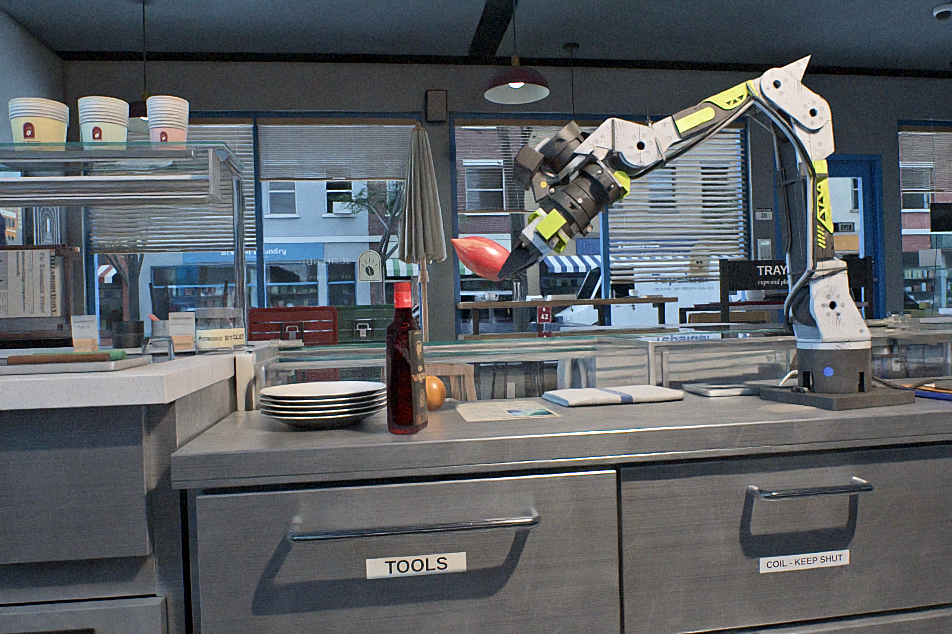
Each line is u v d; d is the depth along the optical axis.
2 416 0.728
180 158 1.231
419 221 4.643
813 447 0.827
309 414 0.842
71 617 0.734
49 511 0.734
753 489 0.817
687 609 0.821
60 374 0.760
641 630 0.813
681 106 5.385
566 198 0.908
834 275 0.936
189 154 1.228
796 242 0.964
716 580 0.826
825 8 4.304
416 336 0.815
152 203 1.169
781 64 5.310
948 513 0.869
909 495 0.861
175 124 1.266
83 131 1.244
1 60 3.940
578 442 0.786
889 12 4.376
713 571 0.825
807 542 0.842
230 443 0.781
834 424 0.830
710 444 0.808
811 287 0.934
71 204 1.151
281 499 0.747
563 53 4.980
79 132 4.782
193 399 0.844
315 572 0.751
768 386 1.096
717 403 0.984
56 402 0.710
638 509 0.812
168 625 0.768
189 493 0.772
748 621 0.831
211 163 1.181
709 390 1.050
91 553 0.740
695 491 0.822
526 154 0.878
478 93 5.167
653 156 0.907
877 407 0.894
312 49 4.757
